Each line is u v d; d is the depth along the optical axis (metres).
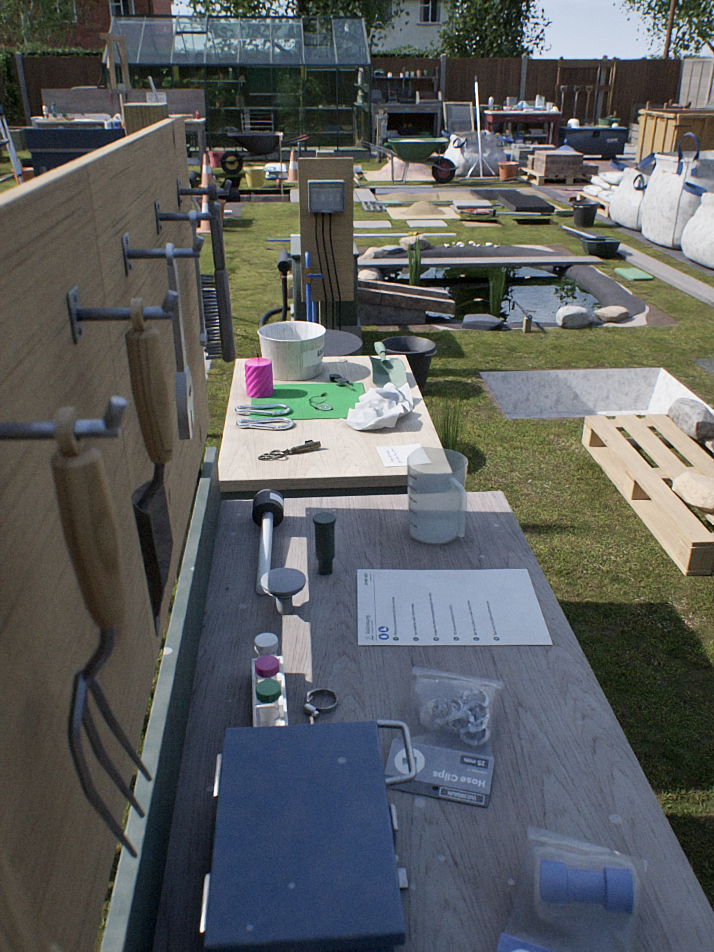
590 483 3.708
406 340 4.790
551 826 0.967
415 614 1.338
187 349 1.302
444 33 21.370
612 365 5.148
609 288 6.939
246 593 1.391
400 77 18.713
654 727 2.338
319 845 0.815
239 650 1.256
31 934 0.285
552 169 12.756
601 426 3.927
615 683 2.503
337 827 0.834
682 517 3.139
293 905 0.757
